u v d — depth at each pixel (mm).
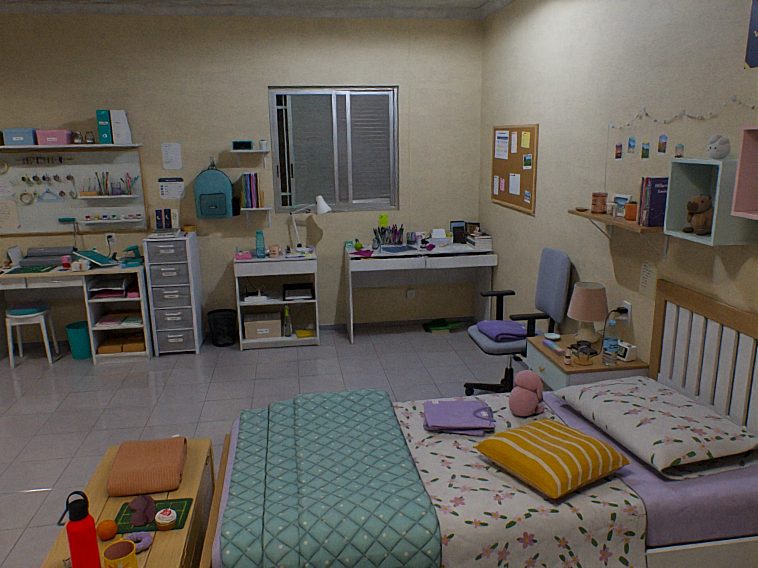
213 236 5172
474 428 2405
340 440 2285
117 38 4713
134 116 4860
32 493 3033
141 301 4680
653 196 2618
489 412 2521
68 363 4781
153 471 2240
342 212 5290
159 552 1891
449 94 5192
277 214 5218
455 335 5306
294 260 5138
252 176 4904
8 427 3733
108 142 4682
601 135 3276
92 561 1741
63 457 3372
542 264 3933
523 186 4364
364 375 4455
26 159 4744
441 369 4546
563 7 3640
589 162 3421
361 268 4870
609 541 1903
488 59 5008
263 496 1978
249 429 2433
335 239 5336
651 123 2824
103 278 4946
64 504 2938
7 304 5049
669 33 2660
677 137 2641
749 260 2261
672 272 2724
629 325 3090
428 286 5566
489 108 5044
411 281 5472
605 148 3242
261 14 4818
